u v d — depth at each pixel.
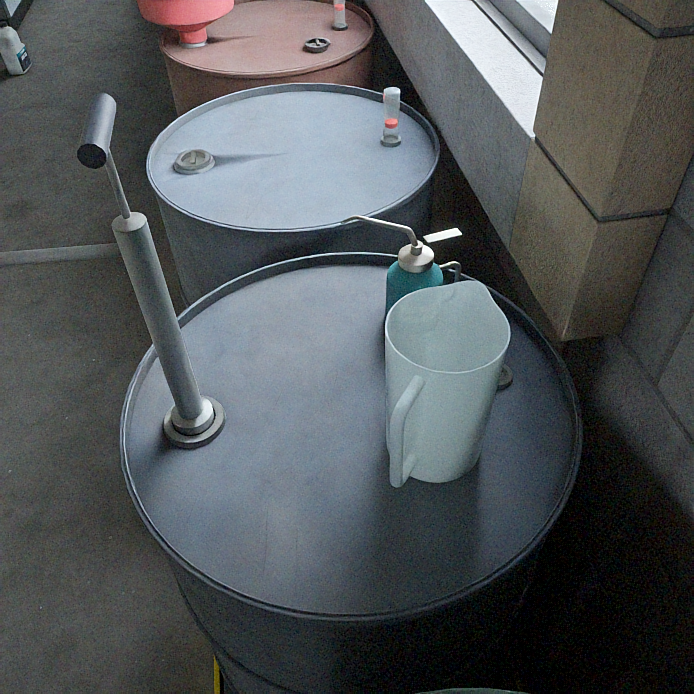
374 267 1.013
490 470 0.744
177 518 0.713
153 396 0.840
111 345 2.331
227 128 1.356
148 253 0.601
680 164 0.682
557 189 0.808
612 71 0.650
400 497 0.723
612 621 1.025
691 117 0.642
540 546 0.741
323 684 0.780
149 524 0.690
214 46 1.678
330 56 1.607
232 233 1.080
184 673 1.537
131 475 0.745
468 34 1.130
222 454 0.772
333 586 0.653
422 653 0.724
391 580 0.656
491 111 0.993
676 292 0.743
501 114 0.955
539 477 0.735
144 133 3.468
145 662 1.558
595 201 0.719
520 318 0.908
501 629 0.872
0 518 1.847
